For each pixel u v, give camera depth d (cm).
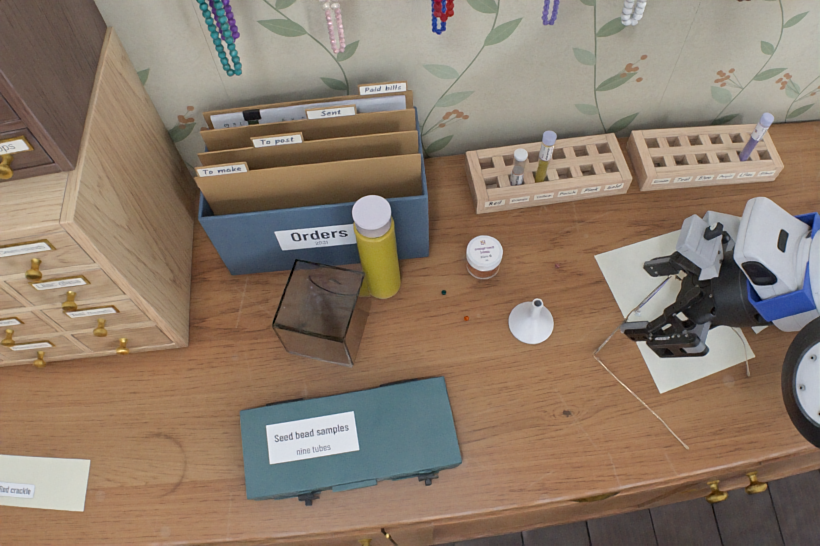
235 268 72.2
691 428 63.2
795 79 75.4
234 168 60.9
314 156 65.3
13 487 61.6
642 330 63.3
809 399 38.4
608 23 64.7
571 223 75.7
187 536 59.5
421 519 60.0
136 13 55.8
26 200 46.8
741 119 82.0
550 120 78.1
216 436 64.5
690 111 79.4
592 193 76.3
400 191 67.2
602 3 62.1
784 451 61.4
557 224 75.7
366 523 59.9
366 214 58.7
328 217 64.7
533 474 61.7
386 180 65.2
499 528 109.1
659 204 76.7
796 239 49.6
